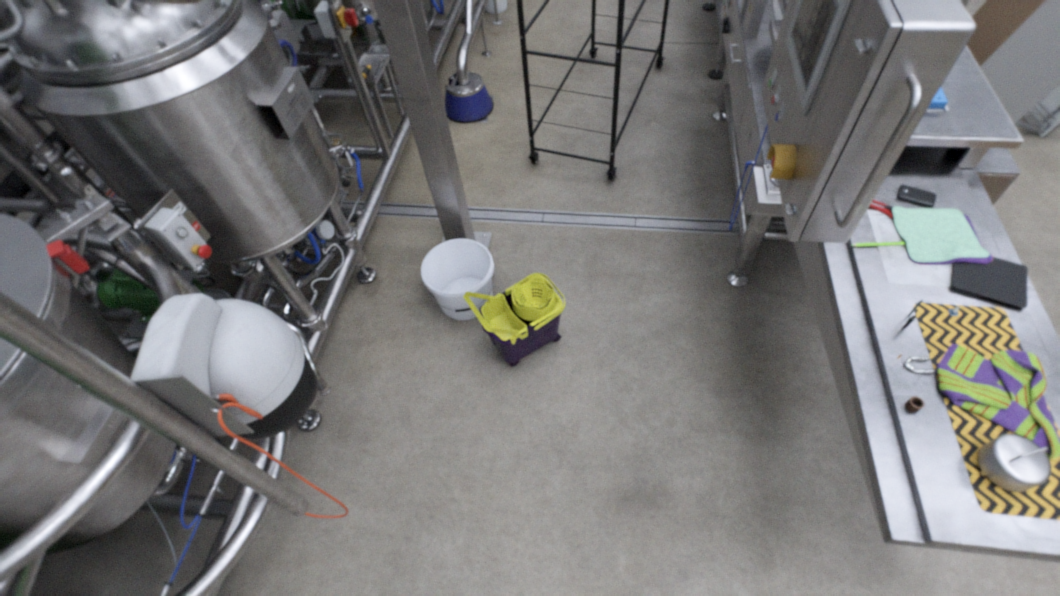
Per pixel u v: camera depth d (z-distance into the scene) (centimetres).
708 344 245.9
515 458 219.9
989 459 120.6
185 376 98.5
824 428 220.2
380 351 253.2
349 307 269.2
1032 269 260.3
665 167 316.4
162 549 206.6
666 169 315.4
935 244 162.4
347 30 240.0
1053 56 272.5
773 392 230.6
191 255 152.2
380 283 277.1
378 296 272.2
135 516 214.5
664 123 340.2
